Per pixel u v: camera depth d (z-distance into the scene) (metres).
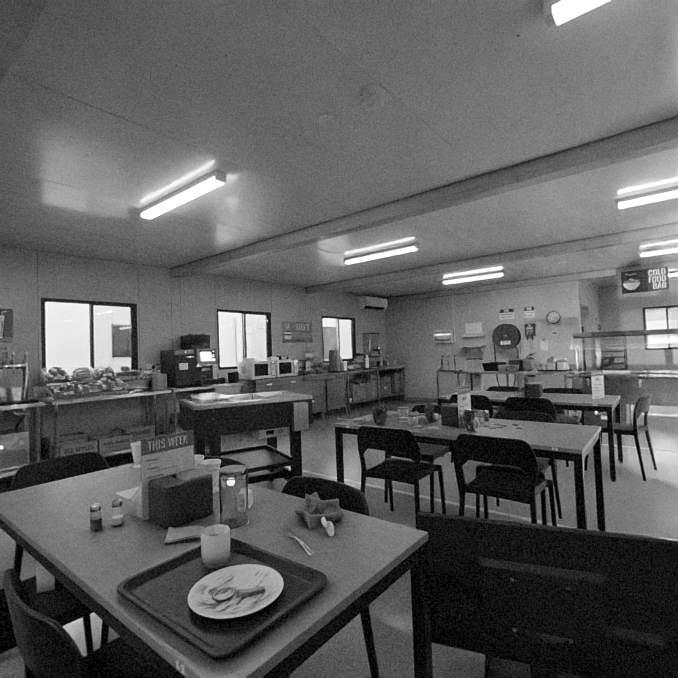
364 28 1.754
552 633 1.615
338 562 1.181
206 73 1.997
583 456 2.392
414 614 1.334
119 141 2.593
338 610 0.988
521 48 1.905
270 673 0.830
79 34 1.730
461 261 6.506
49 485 2.014
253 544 1.311
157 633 0.905
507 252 6.062
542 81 2.150
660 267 7.000
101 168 2.950
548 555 1.644
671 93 2.299
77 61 1.886
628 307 10.133
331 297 9.326
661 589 1.507
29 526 1.520
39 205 3.607
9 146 2.605
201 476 1.557
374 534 1.351
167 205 3.513
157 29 1.719
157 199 3.567
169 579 1.117
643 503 3.388
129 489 1.907
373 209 3.974
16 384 4.814
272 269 6.717
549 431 2.835
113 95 2.139
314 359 8.751
